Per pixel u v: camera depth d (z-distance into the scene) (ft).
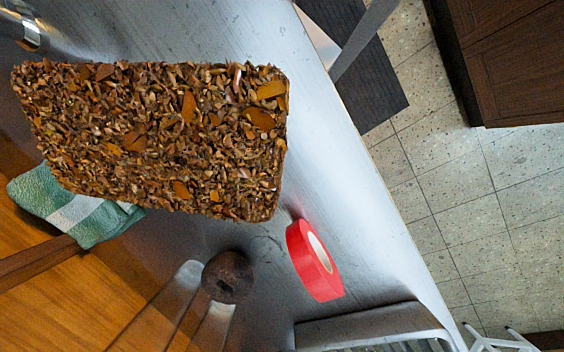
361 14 2.326
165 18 0.390
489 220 3.073
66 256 0.700
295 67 0.379
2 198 0.703
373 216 0.483
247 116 0.252
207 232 0.636
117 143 0.321
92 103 0.300
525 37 1.598
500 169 2.735
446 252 3.476
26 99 0.330
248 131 0.266
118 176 0.352
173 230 0.667
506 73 1.847
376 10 0.557
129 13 0.400
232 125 0.269
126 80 0.272
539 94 1.722
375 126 2.827
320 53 1.956
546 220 2.896
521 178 2.728
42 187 0.556
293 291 0.673
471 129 2.603
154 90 0.269
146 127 0.302
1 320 0.562
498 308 3.762
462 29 1.961
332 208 0.498
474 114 2.445
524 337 3.857
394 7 0.513
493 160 2.705
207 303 0.827
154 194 0.354
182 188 0.334
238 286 0.506
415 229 3.409
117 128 0.309
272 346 0.869
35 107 0.333
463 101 2.478
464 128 2.615
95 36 0.435
